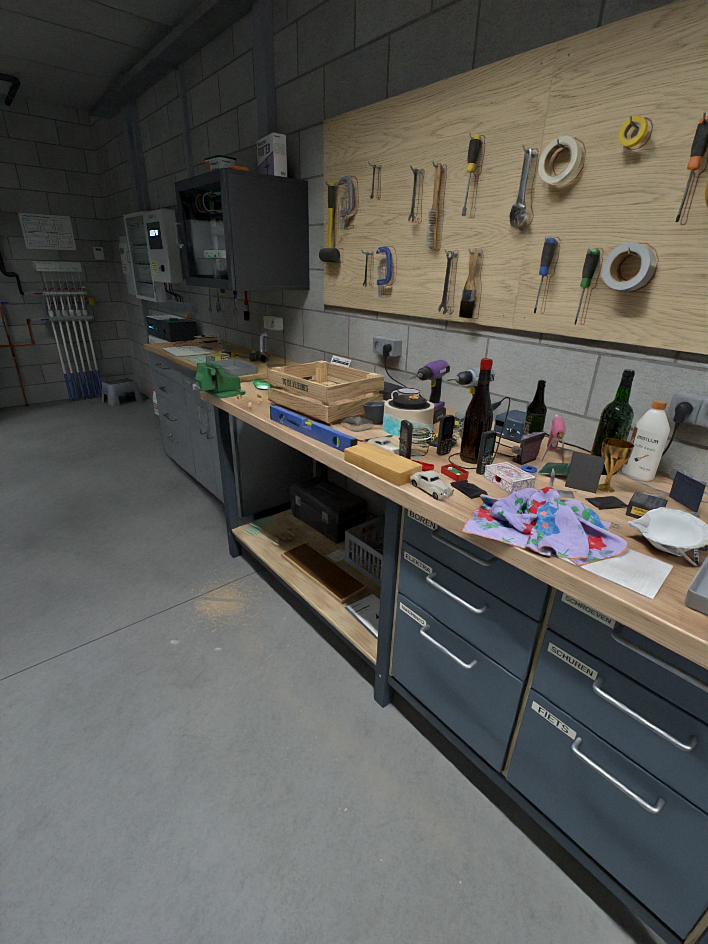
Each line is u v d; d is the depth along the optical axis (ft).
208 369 6.036
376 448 4.300
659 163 3.686
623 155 3.858
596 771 3.203
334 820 4.143
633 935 3.460
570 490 3.873
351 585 6.218
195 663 5.730
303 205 7.180
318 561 6.701
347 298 6.992
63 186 14.293
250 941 3.374
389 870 3.806
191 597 6.859
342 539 7.284
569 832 3.541
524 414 5.049
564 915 3.563
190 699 5.254
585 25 3.878
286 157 6.840
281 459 8.548
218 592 6.981
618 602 2.593
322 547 7.156
